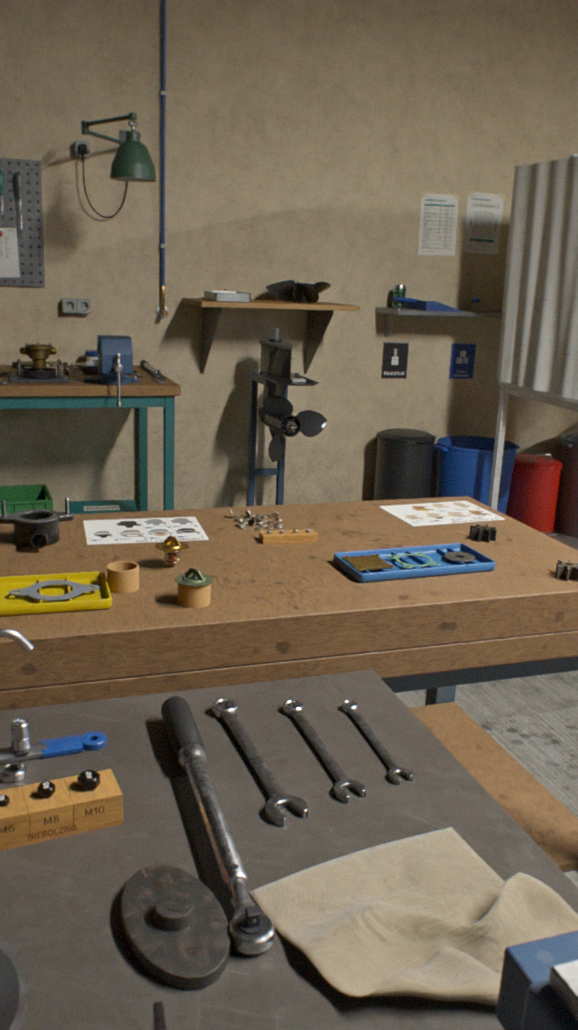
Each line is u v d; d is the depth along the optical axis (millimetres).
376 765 866
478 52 4307
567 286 3592
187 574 1262
